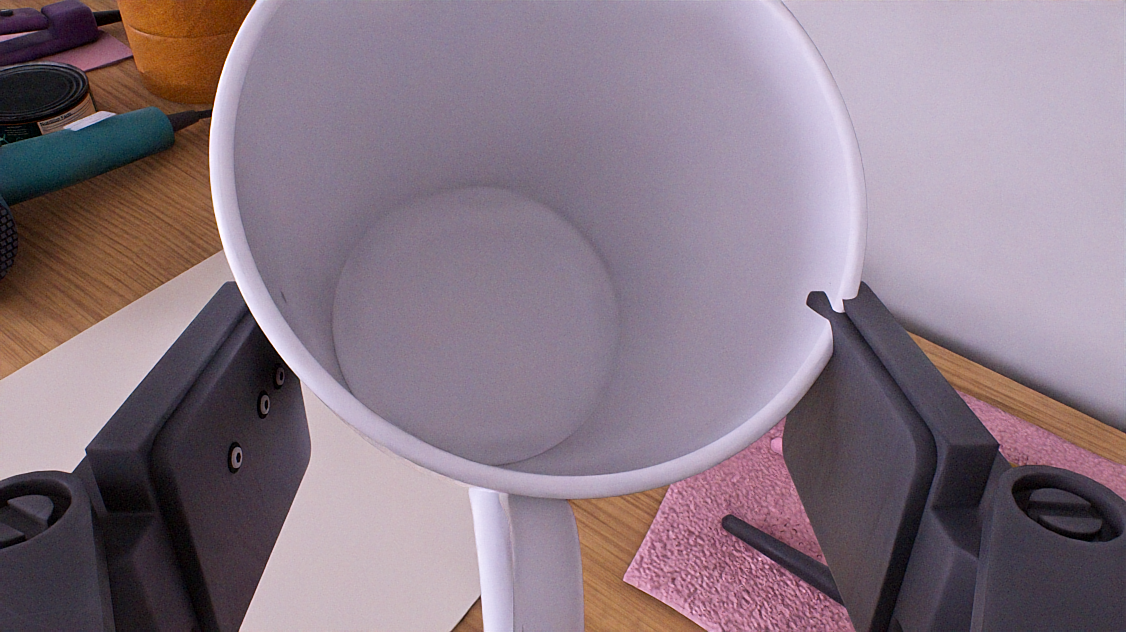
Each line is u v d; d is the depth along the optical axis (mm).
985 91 418
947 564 75
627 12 128
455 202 191
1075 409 489
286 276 120
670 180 153
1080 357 468
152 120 542
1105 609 60
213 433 85
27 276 465
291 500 110
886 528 84
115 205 520
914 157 461
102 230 500
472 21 131
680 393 136
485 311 189
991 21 398
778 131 122
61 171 492
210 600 84
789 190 122
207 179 549
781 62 116
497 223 195
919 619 80
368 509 370
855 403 92
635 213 169
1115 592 61
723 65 125
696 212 149
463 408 182
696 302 151
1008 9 391
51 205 514
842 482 97
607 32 134
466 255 191
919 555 80
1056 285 453
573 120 159
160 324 443
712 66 127
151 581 75
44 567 62
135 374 415
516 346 188
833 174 111
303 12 101
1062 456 428
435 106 152
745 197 134
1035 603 60
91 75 638
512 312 190
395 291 185
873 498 87
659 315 167
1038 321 471
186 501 78
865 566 89
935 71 428
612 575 360
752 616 346
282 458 107
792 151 120
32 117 533
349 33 116
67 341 427
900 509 80
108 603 64
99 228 502
